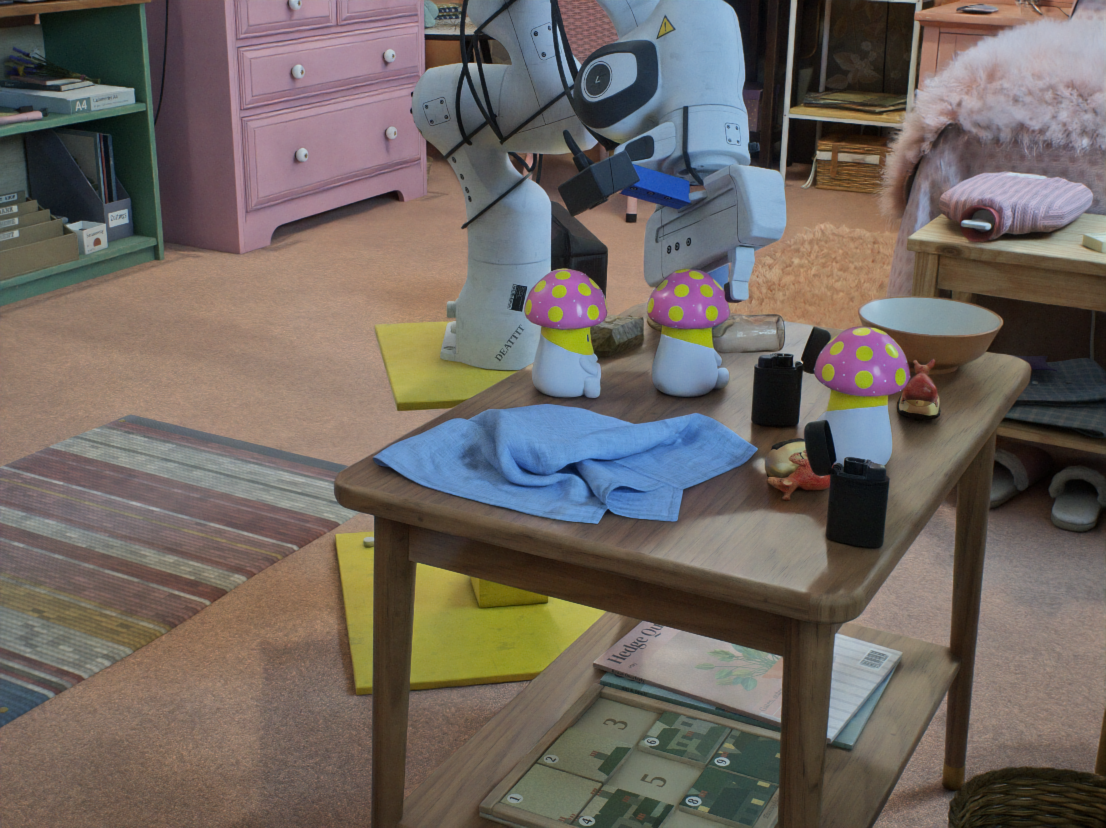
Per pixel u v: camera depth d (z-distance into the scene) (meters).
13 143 3.896
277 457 2.652
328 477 2.568
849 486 1.112
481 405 1.411
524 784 1.397
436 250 4.100
